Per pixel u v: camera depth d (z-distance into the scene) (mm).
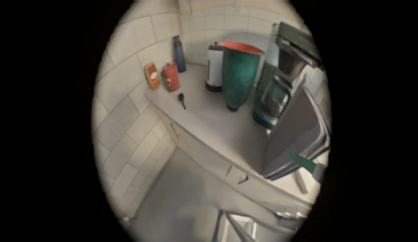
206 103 466
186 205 839
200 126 377
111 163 382
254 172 258
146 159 769
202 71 729
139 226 576
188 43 735
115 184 414
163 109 450
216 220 748
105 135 323
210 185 986
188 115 417
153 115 742
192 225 710
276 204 443
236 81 277
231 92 318
